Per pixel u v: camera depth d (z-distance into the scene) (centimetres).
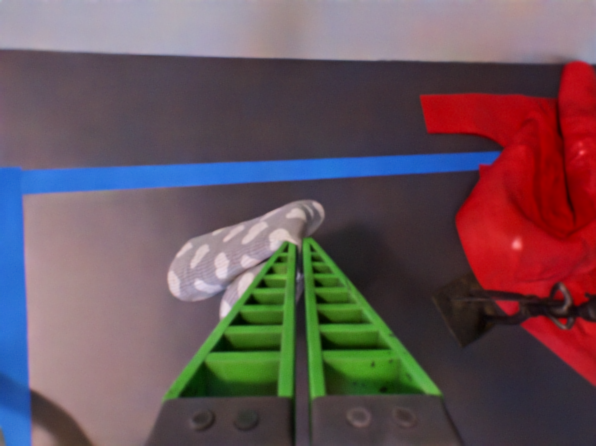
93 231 30.5
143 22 31.3
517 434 35.9
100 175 31.5
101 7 29.2
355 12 33.8
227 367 8.7
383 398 7.4
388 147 39.3
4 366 27.1
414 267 37.0
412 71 42.2
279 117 36.9
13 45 31.7
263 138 36.0
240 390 8.9
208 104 35.3
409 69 42.2
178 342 30.3
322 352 8.9
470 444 34.5
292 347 9.1
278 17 33.0
